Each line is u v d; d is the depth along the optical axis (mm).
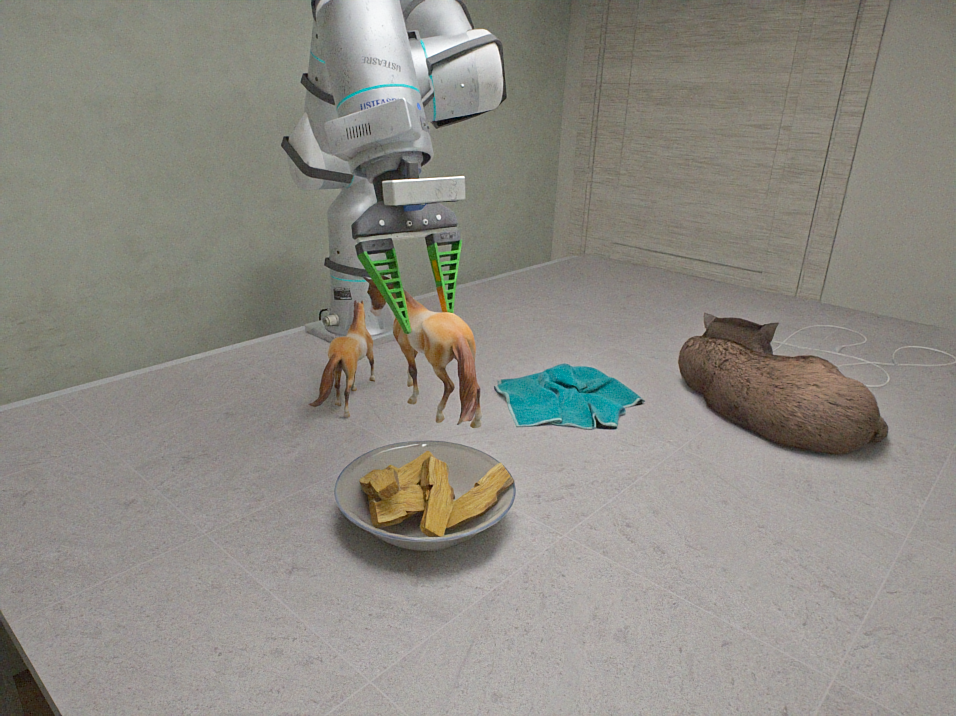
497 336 1524
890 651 685
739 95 2127
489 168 2390
